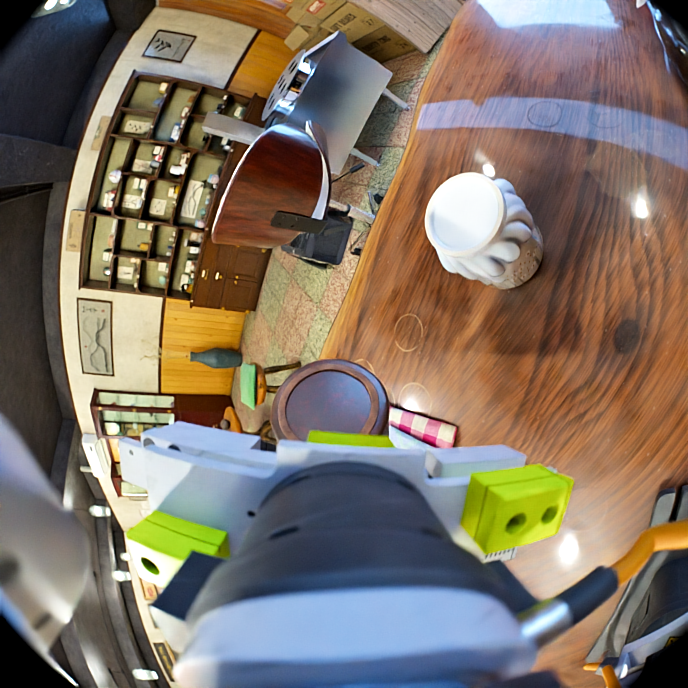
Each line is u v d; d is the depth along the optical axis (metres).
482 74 0.223
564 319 0.177
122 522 3.614
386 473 0.070
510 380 0.211
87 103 1.172
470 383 0.242
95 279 2.140
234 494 0.071
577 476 0.148
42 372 1.824
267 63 1.988
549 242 0.188
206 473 0.071
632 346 0.130
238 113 2.150
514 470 0.075
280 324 2.481
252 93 2.131
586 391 0.157
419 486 0.075
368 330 0.364
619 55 0.075
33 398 1.540
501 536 0.055
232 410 2.136
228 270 2.673
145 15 0.836
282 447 0.074
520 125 0.198
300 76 1.016
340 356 0.408
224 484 0.071
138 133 1.726
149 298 2.637
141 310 2.633
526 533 0.055
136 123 1.653
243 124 1.055
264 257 2.822
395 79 1.487
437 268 0.284
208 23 1.355
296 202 0.847
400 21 0.978
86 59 0.731
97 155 1.580
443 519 0.074
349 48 0.964
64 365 2.196
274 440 2.187
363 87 1.158
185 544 0.056
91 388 2.546
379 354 0.343
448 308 0.270
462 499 0.075
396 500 0.053
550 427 0.176
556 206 0.180
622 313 0.138
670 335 0.103
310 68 1.019
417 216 0.310
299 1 0.940
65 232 1.714
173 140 1.952
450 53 0.258
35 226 1.306
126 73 1.251
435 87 0.286
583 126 0.144
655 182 0.101
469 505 0.072
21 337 1.336
